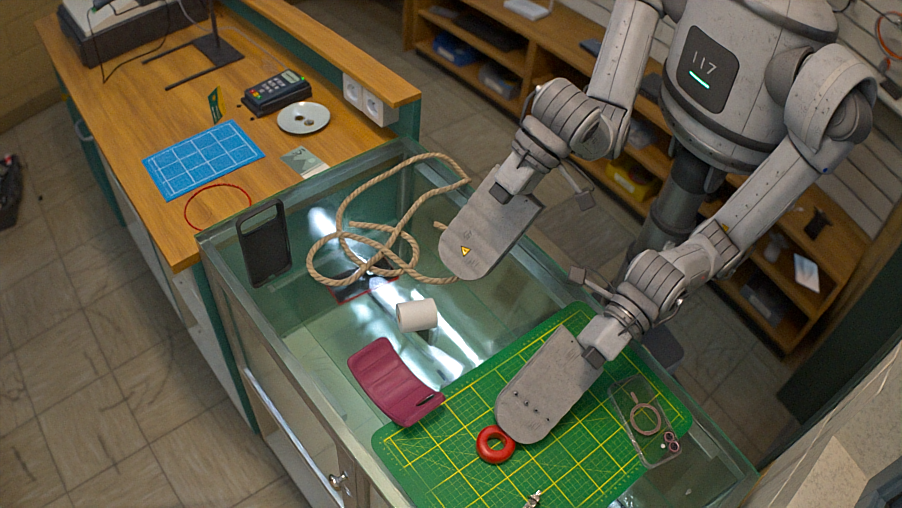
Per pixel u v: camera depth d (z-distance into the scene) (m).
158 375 2.055
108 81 1.552
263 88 1.412
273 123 1.396
